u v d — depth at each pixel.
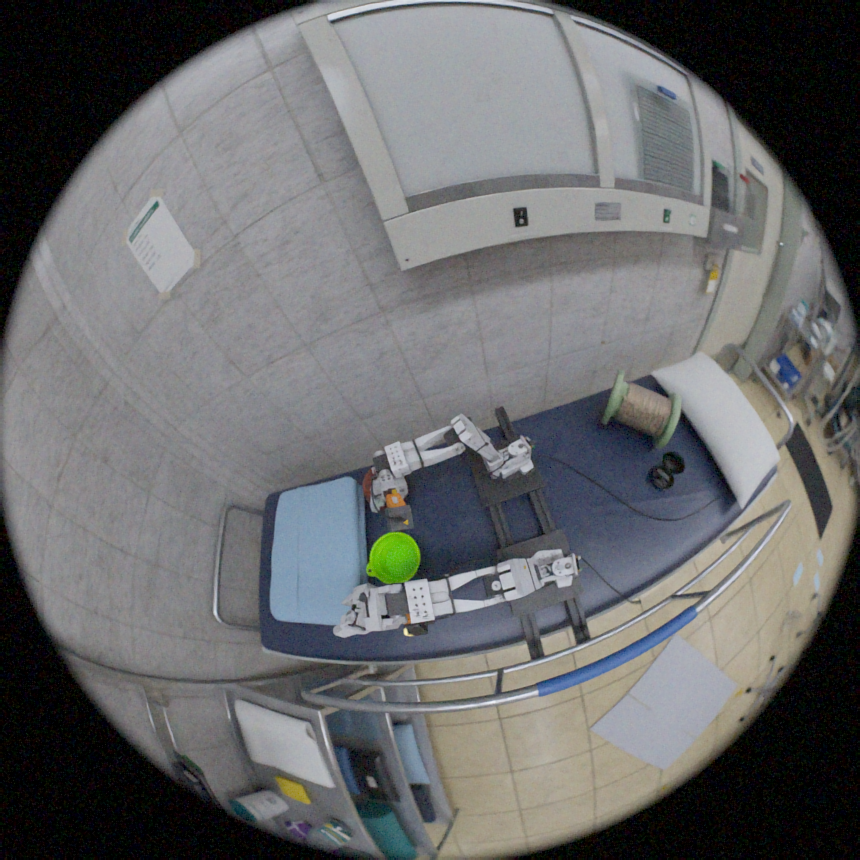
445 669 0.940
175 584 0.422
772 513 0.219
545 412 0.737
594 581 0.446
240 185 0.245
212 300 0.396
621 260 0.476
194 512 0.607
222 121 0.120
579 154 0.238
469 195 0.304
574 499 0.571
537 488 0.582
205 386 0.554
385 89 0.149
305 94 0.145
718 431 0.431
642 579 0.401
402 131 0.214
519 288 0.534
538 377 0.779
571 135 0.209
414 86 0.150
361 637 0.499
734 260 0.510
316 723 0.314
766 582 0.417
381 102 0.168
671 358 0.806
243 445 0.771
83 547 0.166
